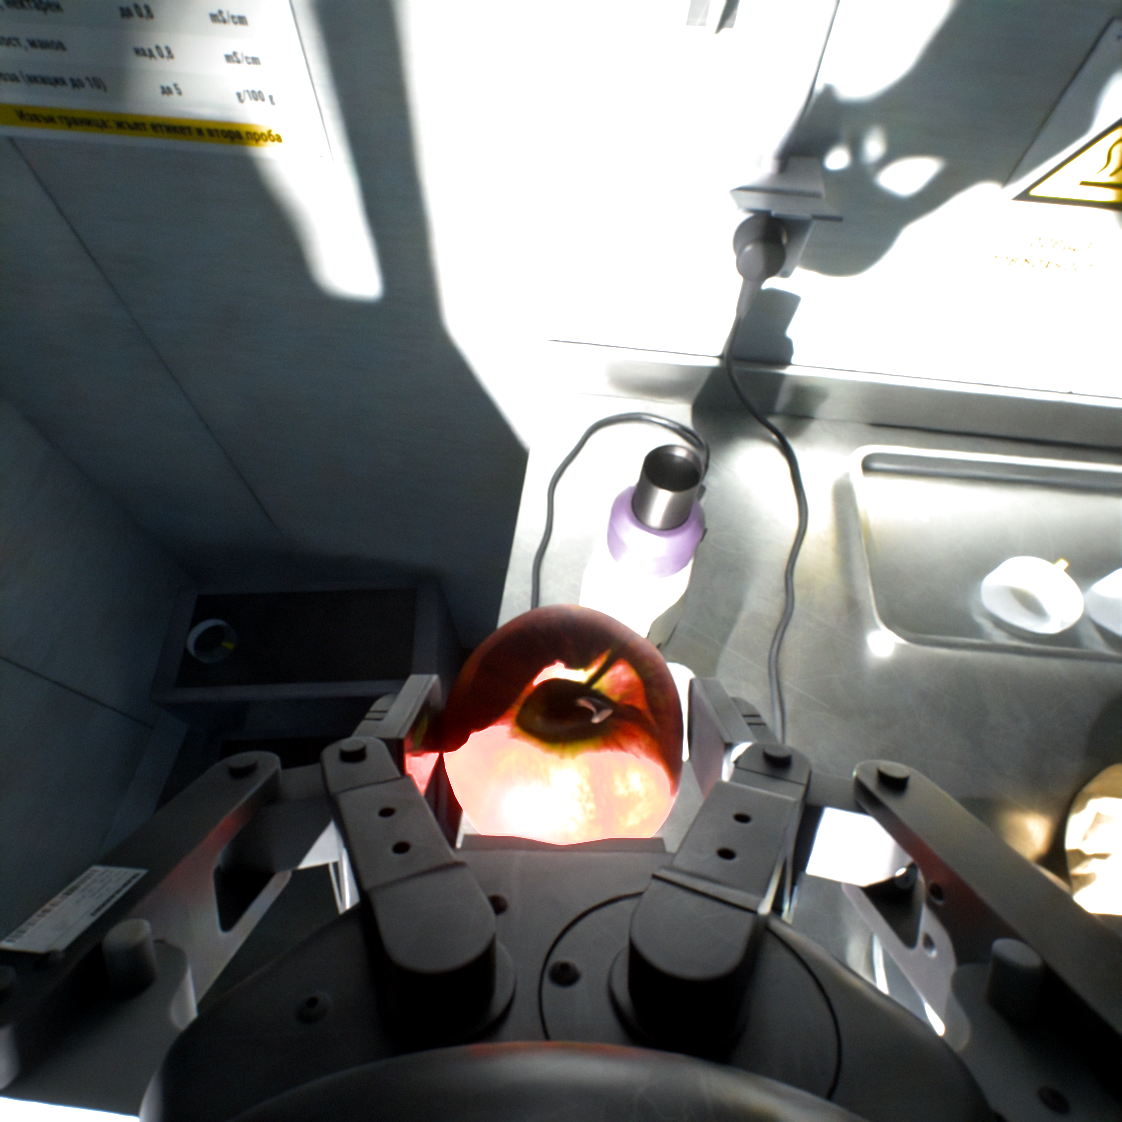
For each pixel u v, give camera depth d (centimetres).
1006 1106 6.4
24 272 67.4
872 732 51.6
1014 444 66.8
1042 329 57.5
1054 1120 6.3
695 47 42.5
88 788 112.4
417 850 8.4
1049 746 51.2
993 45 40.3
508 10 42.0
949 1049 6.4
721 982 6.2
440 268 60.2
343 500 99.8
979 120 44.0
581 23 42.1
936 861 9.1
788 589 57.3
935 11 39.2
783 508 62.4
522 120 47.8
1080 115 42.6
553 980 7.1
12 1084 6.6
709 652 54.8
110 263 64.8
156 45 46.3
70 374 81.3
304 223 57.9
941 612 56.6
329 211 56.5
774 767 11.4
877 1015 6.7
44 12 45.3
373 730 13.9
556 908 8.2
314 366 74.2
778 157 45.0
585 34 42.6
